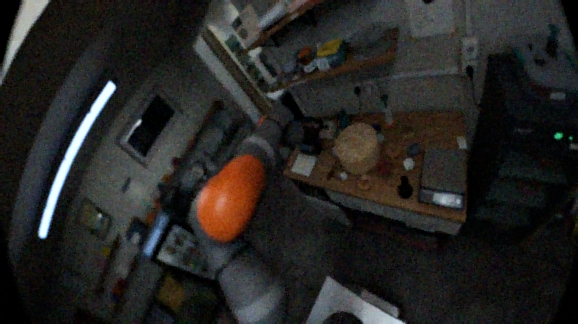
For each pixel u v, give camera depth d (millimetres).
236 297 299
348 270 1408
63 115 502
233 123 2724
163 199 1988
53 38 138
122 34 720
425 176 662
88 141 1049
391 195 766
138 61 1250
